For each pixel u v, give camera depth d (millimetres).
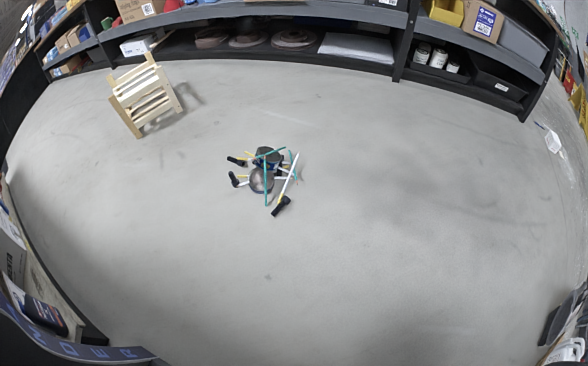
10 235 348
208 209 731
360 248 633
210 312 549
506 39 627
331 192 742
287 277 601
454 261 577
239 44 1217
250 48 1191
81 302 526
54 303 365
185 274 611
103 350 308
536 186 676
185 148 891
